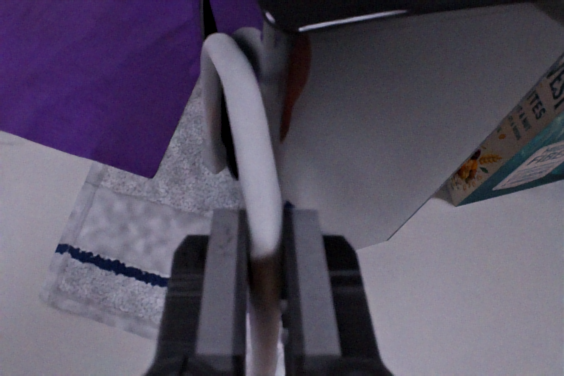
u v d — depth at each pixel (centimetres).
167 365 6.2
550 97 18.9
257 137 8.8
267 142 8.9
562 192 31.1
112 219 27.9
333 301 7.9
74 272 26.6
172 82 31.4
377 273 28.3
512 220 30.1
